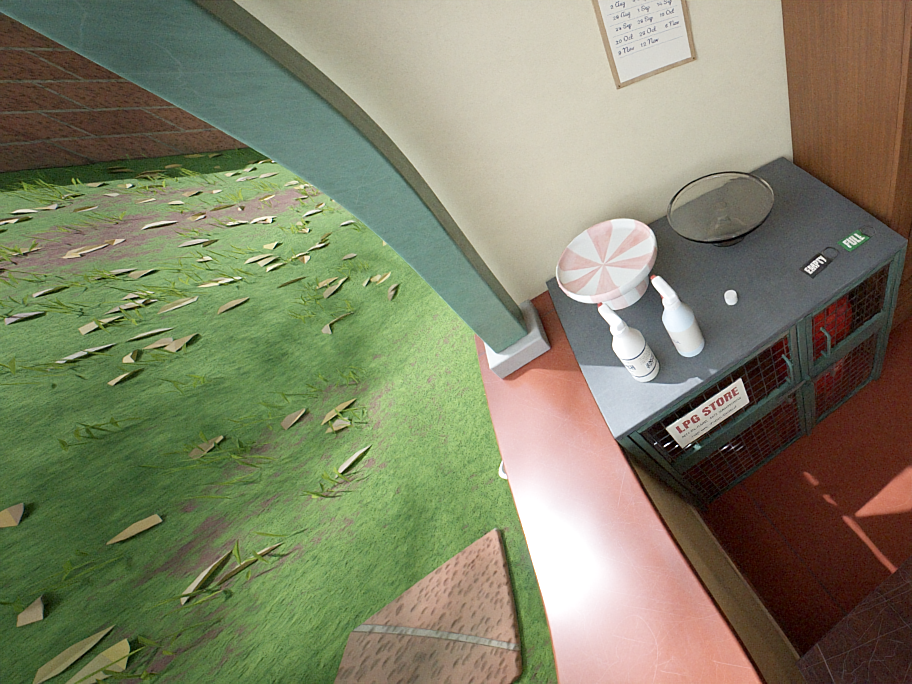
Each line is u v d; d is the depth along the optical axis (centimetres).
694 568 69.1
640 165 116.7
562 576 65.3
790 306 103.2
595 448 83.9
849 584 121.5
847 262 111.8
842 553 129.1
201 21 43.9
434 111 72.6
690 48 104.1
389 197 61.0
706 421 102.9
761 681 54.5
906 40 85.3
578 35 84.2
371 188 58.6
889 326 146.1
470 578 121.7
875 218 123.1
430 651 110.6
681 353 94.2
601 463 81.5
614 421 84.3
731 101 123.8
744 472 152.1
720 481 136.1
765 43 118.5
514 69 79.1
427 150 75.5
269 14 55.8
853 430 161.2
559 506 74.6
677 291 108.7
